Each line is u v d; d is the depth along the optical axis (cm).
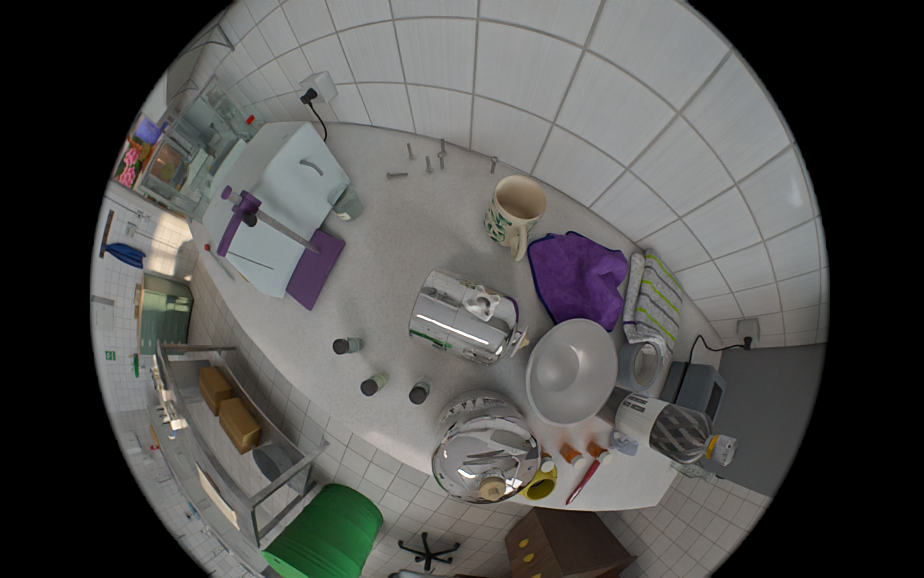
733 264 17.6
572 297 34.1
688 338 35.0
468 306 24.0
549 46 12.3
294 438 111.2
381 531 99.6
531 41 12.6
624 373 31.4
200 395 74.4
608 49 8.4
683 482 46.8
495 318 25.0
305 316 35.6
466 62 19.6
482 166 40.2
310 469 89.6
